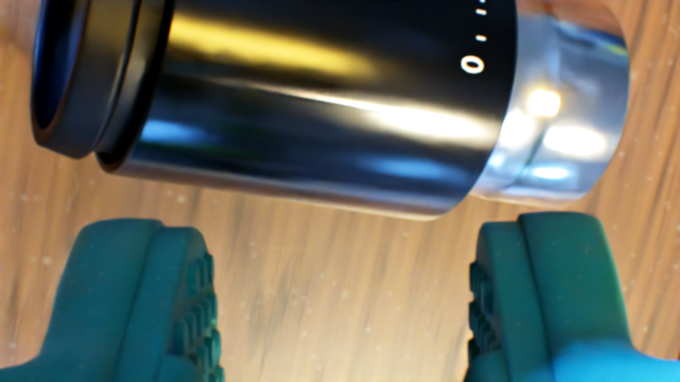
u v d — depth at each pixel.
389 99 0.156
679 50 0.218
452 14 0.159
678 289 0.231
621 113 0.174
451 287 0.214
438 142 0.161
